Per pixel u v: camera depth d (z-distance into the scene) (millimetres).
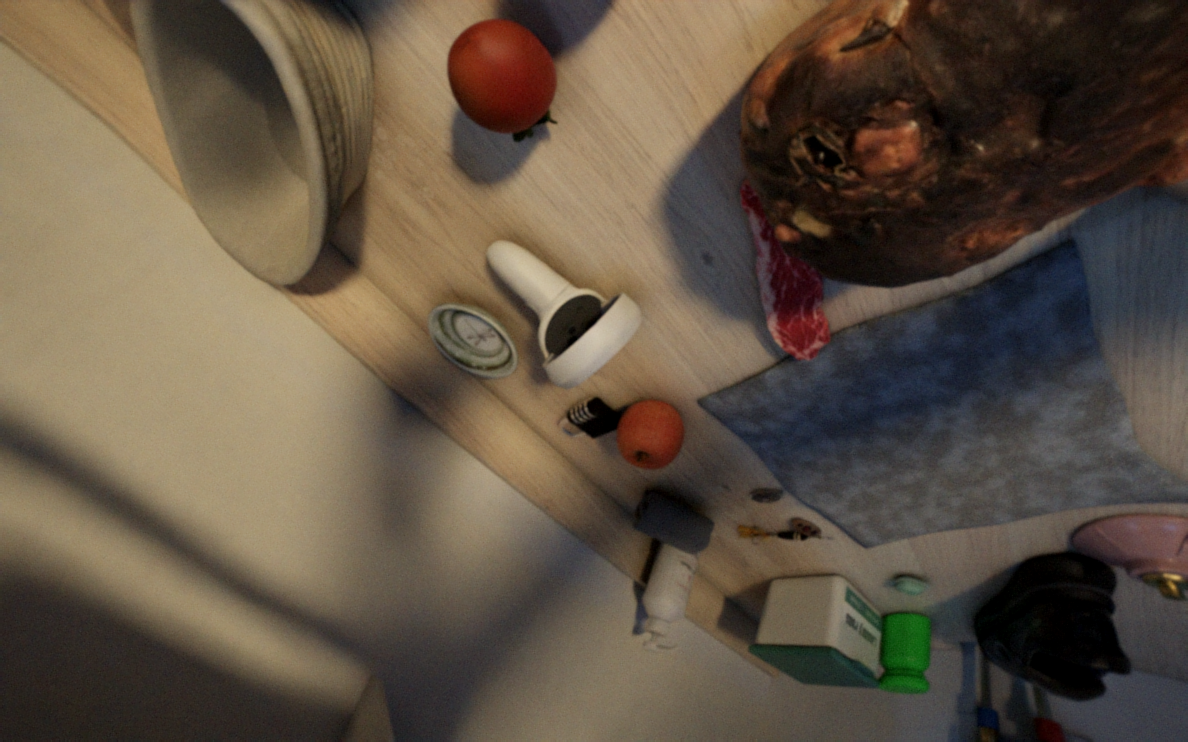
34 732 269
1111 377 275
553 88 261
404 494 502
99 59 349
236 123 347
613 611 664
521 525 594
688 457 541
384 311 511
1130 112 128
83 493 307
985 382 323
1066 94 128
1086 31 118
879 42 149
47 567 284
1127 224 217
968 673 677
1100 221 220
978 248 179
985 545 470
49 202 323
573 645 605
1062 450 334
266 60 325
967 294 281
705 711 753
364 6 283
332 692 401
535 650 565
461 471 555
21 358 297
